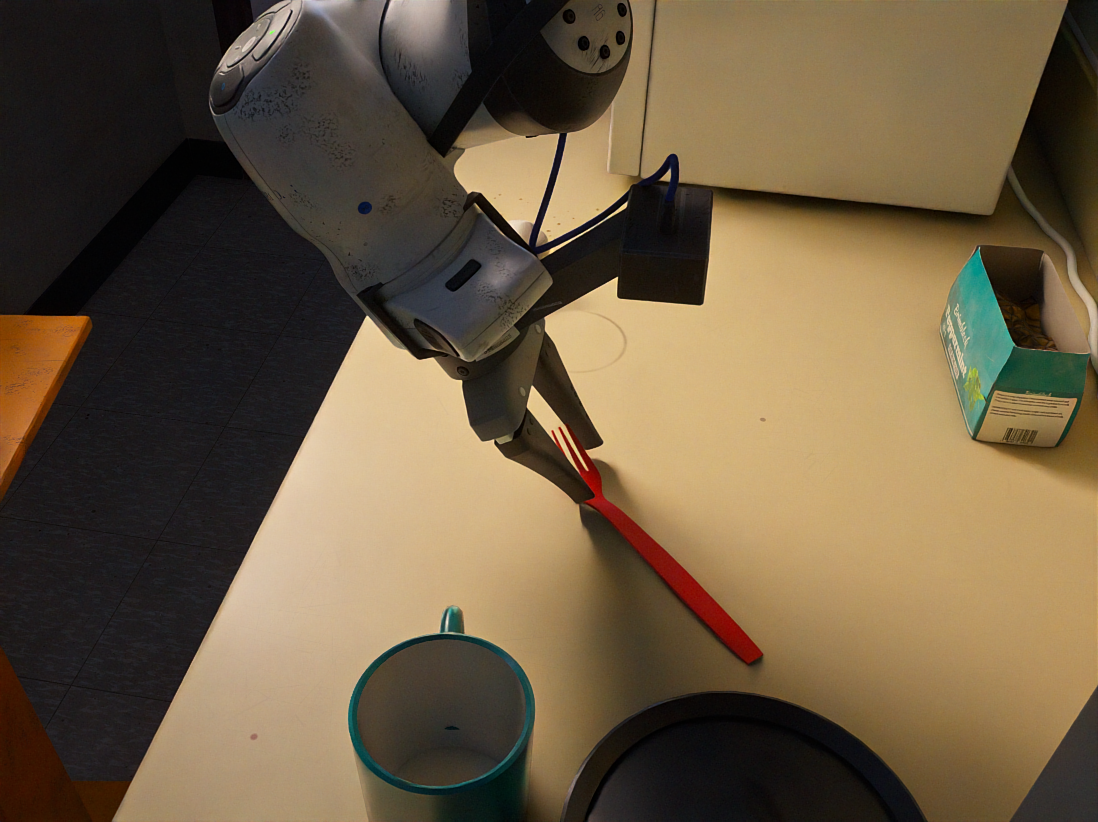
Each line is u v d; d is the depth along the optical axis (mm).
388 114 533
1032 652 609
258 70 500
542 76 503
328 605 621
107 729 1570
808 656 603
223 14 2521
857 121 919
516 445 620
